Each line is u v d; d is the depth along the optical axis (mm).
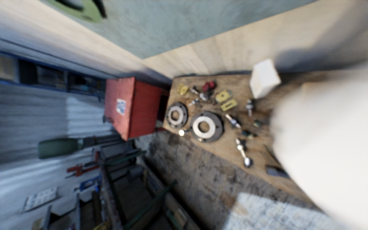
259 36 202
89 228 1167
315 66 279
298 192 259
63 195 1442
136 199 1581
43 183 1538
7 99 1661
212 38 252
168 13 162
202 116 443
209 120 417
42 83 1886
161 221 1361
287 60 240
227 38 245
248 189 887
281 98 282
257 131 319
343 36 171
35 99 1864
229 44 264
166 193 1388
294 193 264
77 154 2281
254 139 324
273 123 71
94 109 2644
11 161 1773
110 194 1097
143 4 156
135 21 195
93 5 164
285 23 155
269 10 127
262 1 119
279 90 285
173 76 613
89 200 1419
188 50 289
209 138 419
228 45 269
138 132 659
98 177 1335
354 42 187
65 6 180
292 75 268
